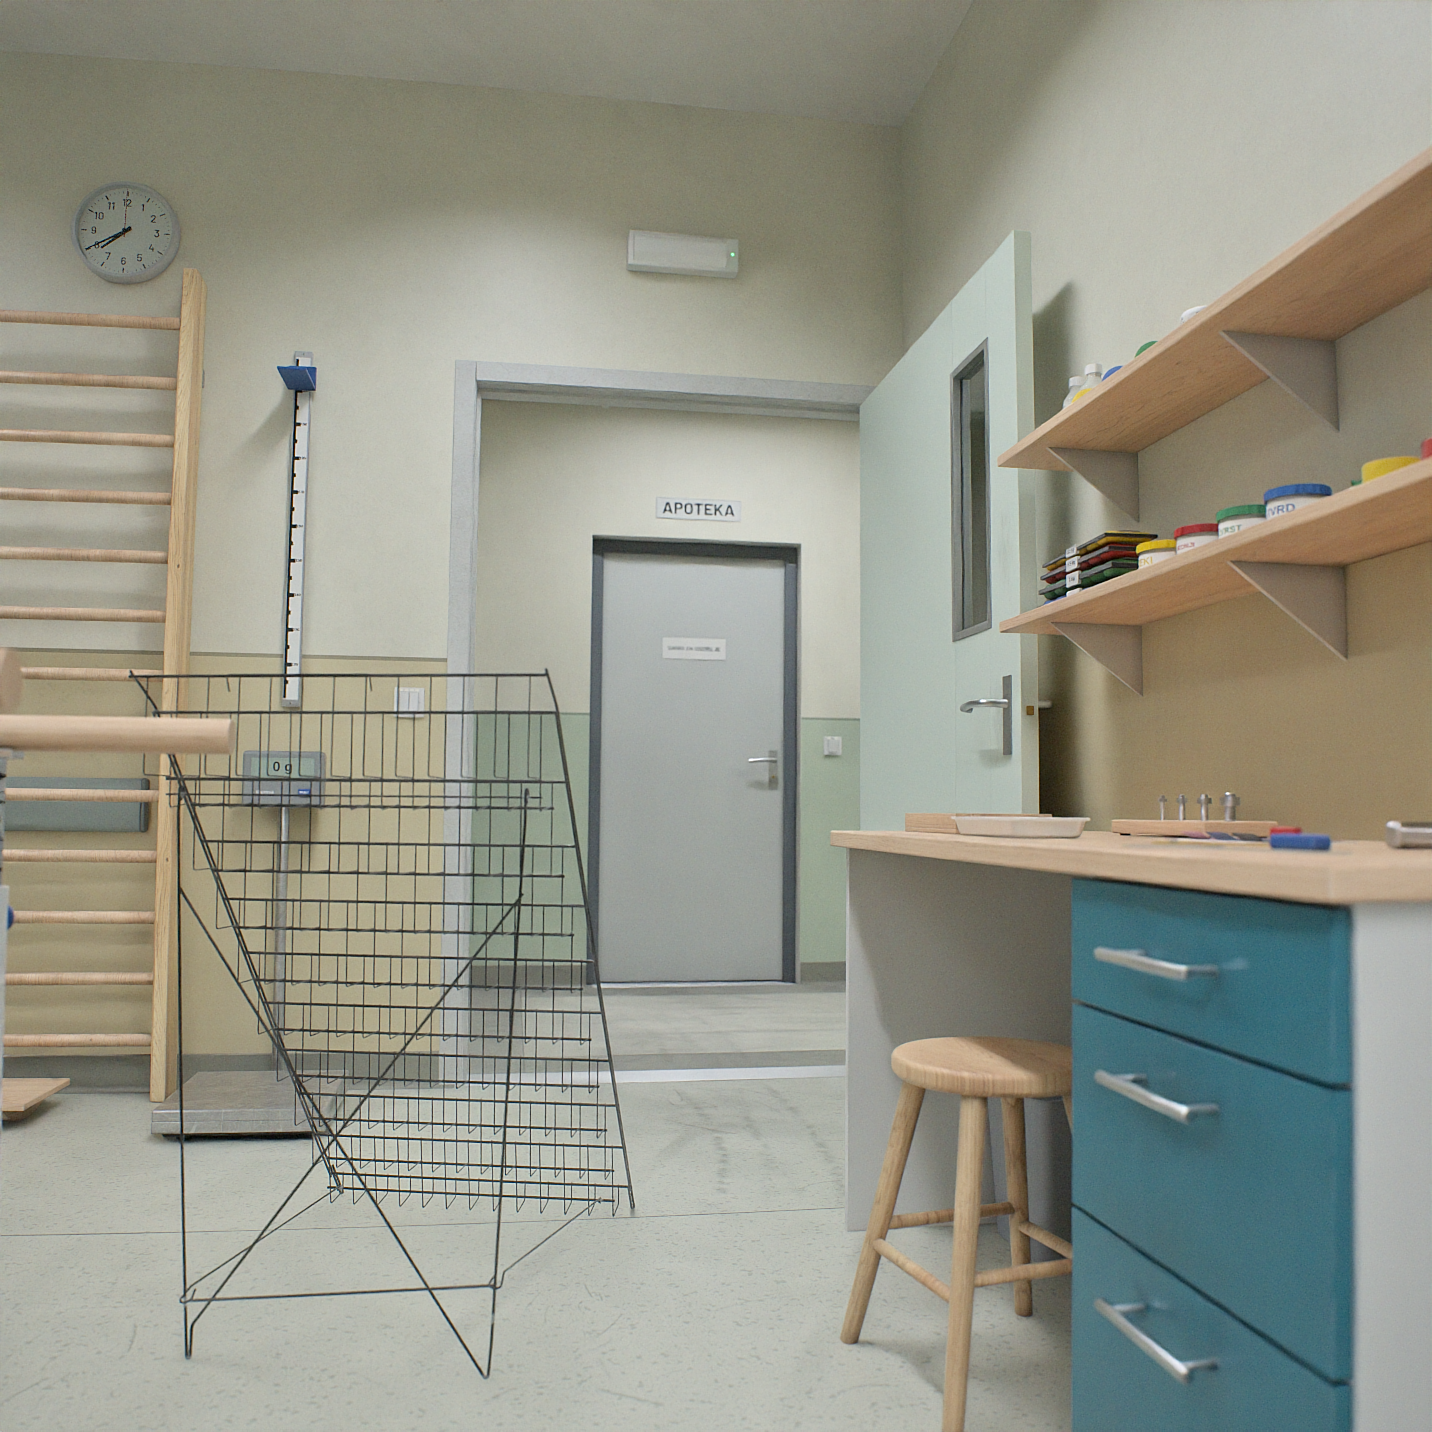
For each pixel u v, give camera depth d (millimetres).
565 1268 2122
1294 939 979
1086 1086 1331
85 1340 1781
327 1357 1752
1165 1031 1194
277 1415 1575
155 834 3427
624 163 3778
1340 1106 927
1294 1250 965
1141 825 1964
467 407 3643
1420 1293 925
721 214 3818
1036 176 2884
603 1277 2082
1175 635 2246
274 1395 1631
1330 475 1813
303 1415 1578
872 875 2377
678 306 3776
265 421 3551
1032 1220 2157
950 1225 2357
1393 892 931
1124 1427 1222
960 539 2985
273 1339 1807
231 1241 2219
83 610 3328
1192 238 2200
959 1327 1570
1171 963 1165
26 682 3397
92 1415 1556
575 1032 4401
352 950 3494
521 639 5570
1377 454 1711
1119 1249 1247
